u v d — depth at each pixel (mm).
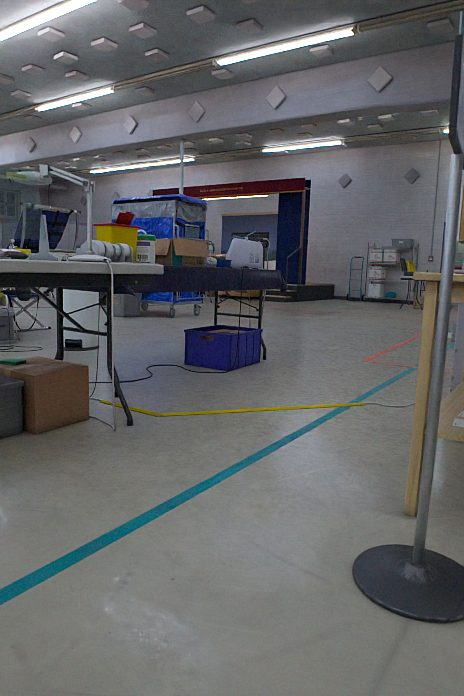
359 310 10174
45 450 1947
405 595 1098
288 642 973
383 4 6174
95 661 906
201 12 6425
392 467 1898
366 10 6343
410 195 12817
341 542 1353
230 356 3587
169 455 1947
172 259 3002
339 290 14186
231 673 891
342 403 2820
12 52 7964
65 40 7505
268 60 8050
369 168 13335
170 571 1196
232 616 1044
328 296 13988
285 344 5037
